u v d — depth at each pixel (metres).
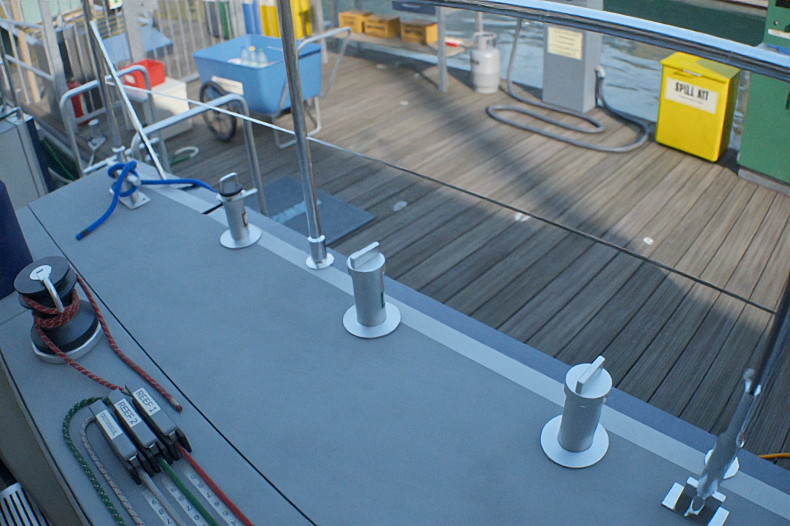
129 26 5.202
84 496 0.934
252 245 1.568
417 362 1.174
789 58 0.554
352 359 1.195
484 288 2.872
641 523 0.818
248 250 1.550
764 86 3.149
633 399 1.034
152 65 4.897
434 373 1.146
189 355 1.235
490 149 4.116
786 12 3.024
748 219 3.171
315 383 1.148
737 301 2.595
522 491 0.905
